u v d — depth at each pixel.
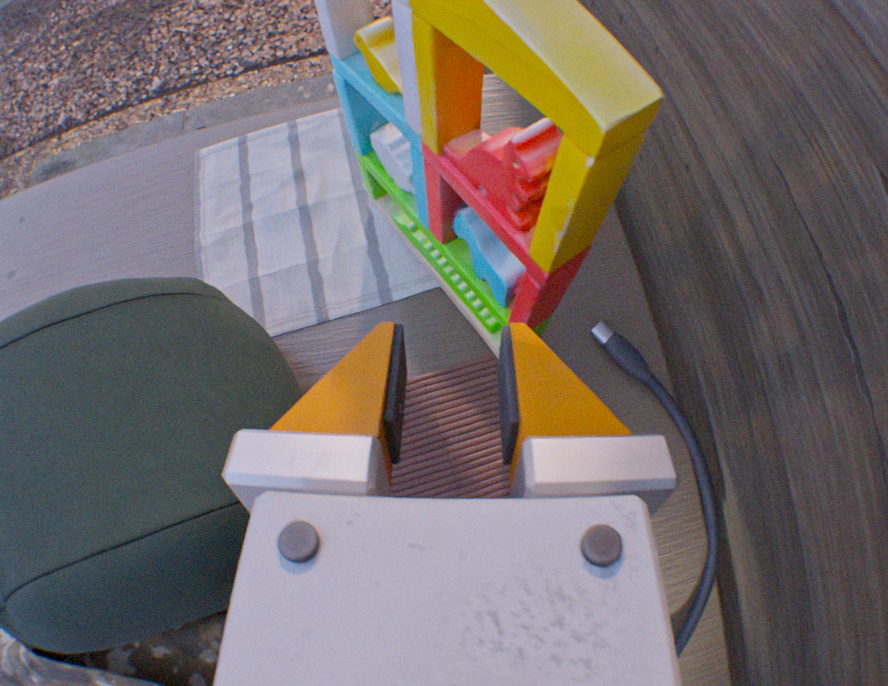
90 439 0.147
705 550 0.234
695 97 0.207
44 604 0.123
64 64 1.335
